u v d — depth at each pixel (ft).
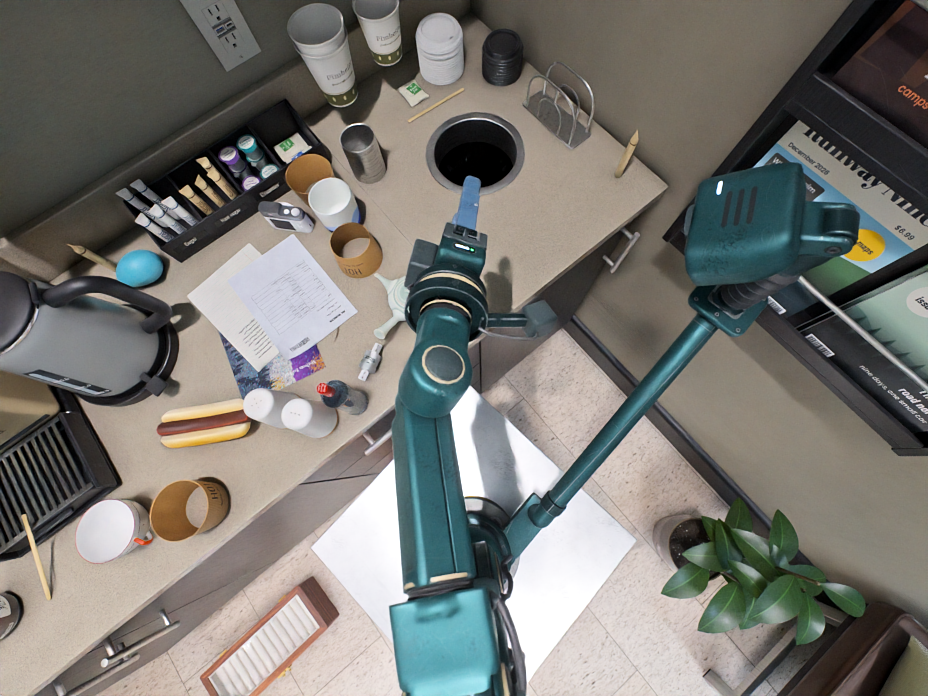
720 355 3.246
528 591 2.104
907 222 1.606
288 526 3.347
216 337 2.375
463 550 0.845
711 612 3.235
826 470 3.103
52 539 2.106
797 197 0.921
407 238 2.508
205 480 2.160
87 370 1.950
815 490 3.373
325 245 2.514
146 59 2.046
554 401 5.214
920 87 1.266
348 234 2.439
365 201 2.589
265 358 2.327
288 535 3.687
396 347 2.323
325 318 2.380
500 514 2.068
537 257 2.445
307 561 4.806
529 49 2.795
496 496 2.232
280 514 2.807
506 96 2.776
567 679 4.409
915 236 1.611
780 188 0.944
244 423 2.113
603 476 4.952
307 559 4.811
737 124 1.999
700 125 2.156
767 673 3.954
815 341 2.153
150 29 1.970
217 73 2.295
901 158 1.361
